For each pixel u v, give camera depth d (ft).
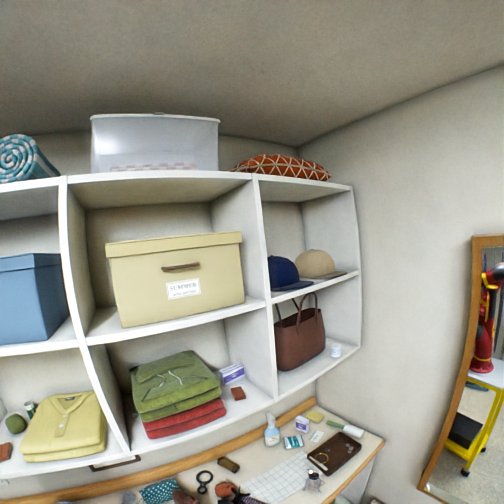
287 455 2.665
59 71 1.076
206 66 1.551
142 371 2.099
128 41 1.061
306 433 3.112
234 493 1.881
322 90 2.009
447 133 1.670
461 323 1.757
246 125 2.830
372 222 2.797
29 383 1.610
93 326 1.563
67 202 1.293
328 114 2.558
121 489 1.862
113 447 1.345
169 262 1.743
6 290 1.036
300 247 3.763
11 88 0.978
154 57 1.306
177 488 1.941
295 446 2.805
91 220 2.186
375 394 2.773
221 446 2.812
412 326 2.337
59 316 1.549
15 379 1.519
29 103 1.241
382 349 2.731
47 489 1.369
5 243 1.608
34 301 1.152
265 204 3.417
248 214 2.197
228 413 1.965
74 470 1.657
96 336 1.348
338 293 3.301
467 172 1.582
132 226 2.443
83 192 1.545
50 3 0.547
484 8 0.539
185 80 1.701
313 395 3.973
